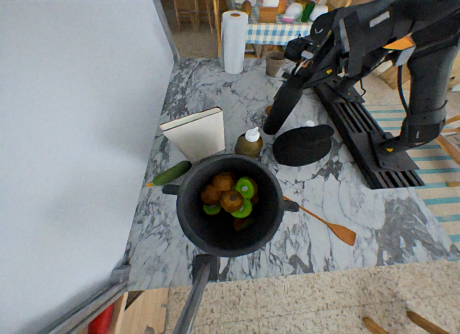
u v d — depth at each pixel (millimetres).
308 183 432
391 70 1850
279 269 324
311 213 379
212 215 327
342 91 576
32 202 180
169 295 785
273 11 921
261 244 166
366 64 449
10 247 160
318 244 351
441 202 1104
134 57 408
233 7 1110
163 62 610
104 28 307
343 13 309
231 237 215
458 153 1176
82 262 236
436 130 316
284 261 331
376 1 270
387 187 393
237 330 728
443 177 1216
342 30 216
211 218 355
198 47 2238
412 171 422
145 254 329
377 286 837
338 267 329
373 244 356
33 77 187
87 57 265
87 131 257
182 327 157
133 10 416
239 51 612
